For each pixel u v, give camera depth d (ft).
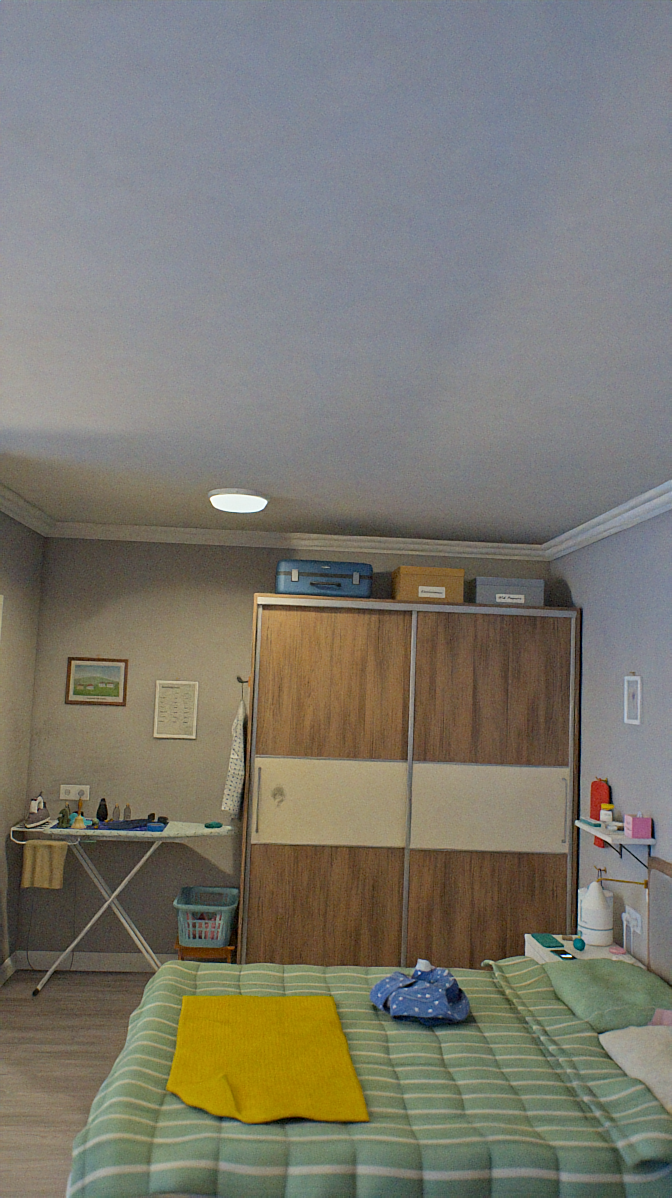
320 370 8.103
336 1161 7.026
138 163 4.909
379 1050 9.118
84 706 17.098
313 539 17.473
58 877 15.257
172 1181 6.797
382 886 15.277
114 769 17.026
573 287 6.216
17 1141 10.566
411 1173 7.013
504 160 4.744
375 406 9.106
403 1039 9.454
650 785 12.610
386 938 15.204
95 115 4.498
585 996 10.197
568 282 6.143
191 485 13.318
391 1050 9.158
